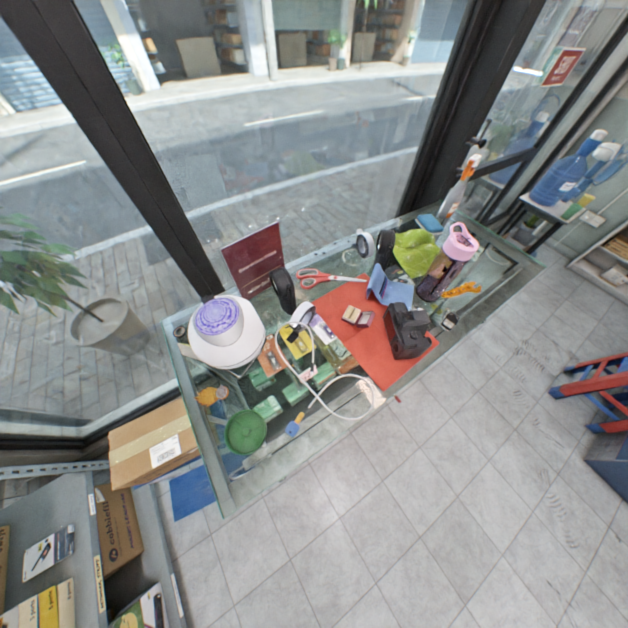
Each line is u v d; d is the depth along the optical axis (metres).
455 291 0.623
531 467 1.151
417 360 0.511
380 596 0.886
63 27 0.272
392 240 0.556
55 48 0.280
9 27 0.257
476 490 1.098
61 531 0.641
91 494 0.726
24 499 0.696
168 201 0.513
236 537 0.991
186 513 0.871
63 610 0.540
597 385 1.132
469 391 1.389
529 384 1.412
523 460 1.170
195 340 0.363
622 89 1.432
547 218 1.531
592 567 0.921
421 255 0.662
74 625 0.544
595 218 1.837
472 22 0.577
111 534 0.789
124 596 0.794
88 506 0.696
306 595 0.887
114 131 0.375
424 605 0.869
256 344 0.402
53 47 0.279
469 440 1.231
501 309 1.756
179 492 0.910
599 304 1.805
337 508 1.062
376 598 0.883
